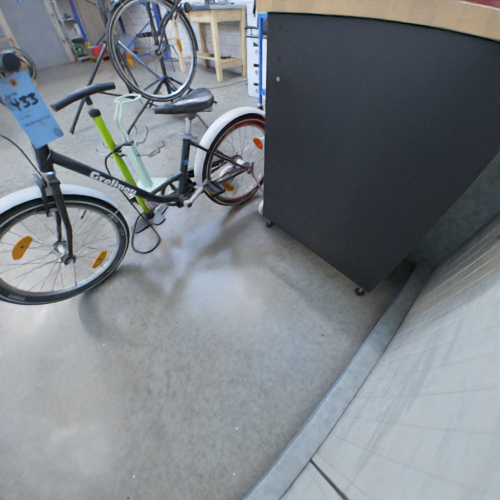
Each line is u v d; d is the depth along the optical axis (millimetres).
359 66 431
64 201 596
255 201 1265
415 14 307
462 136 370
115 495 505
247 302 868
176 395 665
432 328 502
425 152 433
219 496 515
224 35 3070
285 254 1020
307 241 937
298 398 660
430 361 403
